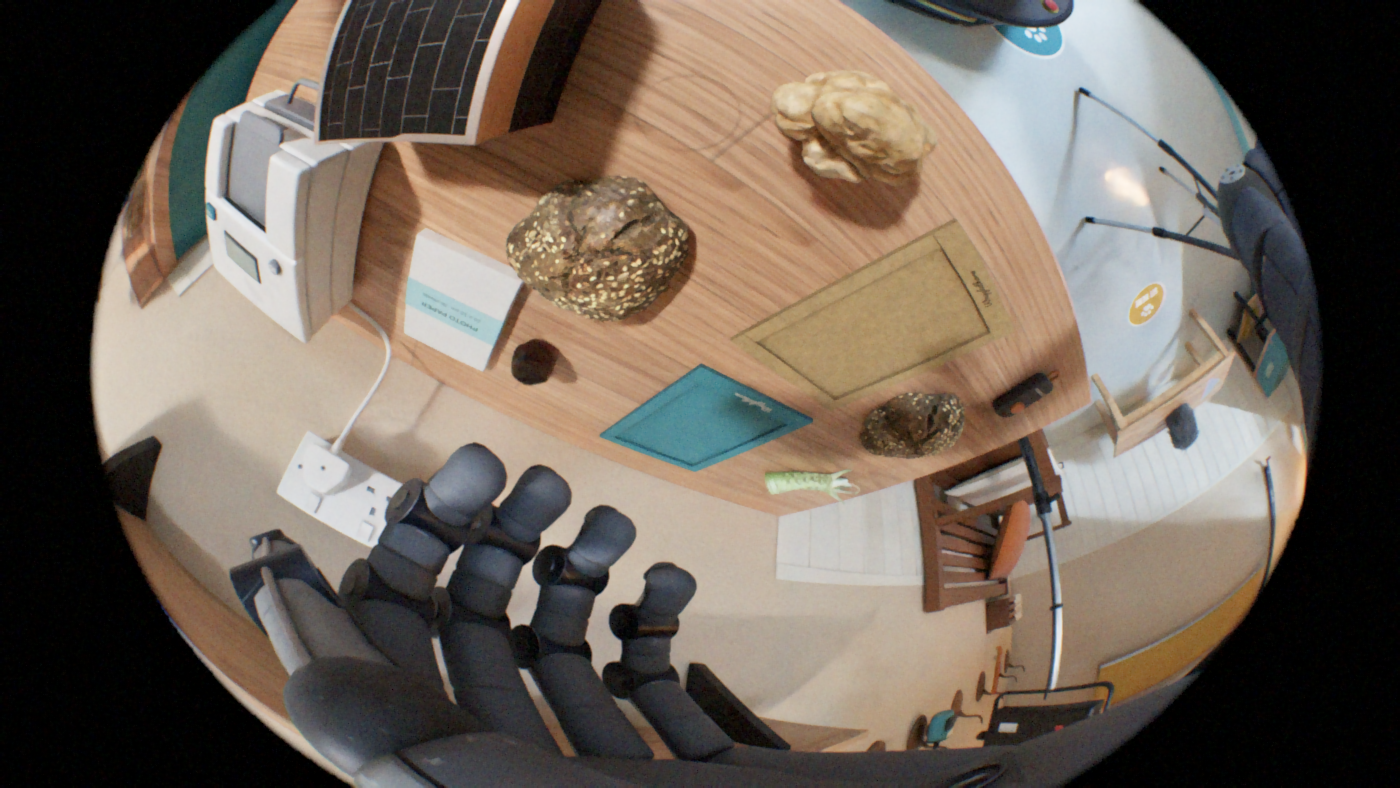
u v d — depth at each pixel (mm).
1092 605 900
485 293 268
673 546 487
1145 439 1013
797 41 121
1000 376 304
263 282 162
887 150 113
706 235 232
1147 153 395
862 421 379
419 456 341
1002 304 234
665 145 183
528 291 279
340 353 319
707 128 173
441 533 57
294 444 232
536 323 307
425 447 351
